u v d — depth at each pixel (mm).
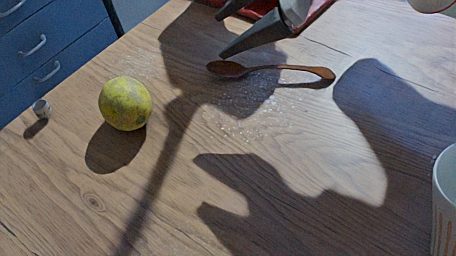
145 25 943
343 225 570
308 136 673
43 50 1905
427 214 555
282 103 725
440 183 468
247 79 777
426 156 609
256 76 777
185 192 652
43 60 1923
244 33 608
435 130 633
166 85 808
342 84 726
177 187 660
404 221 556
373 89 706
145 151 717
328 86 729
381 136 646
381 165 615
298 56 789
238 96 755
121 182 686
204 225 611
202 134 716
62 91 857
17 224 672
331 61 765
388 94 694
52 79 1987
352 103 697
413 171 598
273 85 755
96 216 654
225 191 639
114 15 2110
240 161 668
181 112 757
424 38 758
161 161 697
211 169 669
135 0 2134
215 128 719
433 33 761
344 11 845
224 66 797
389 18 808
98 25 2048
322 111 698
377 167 614
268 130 695
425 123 645
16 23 1777
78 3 1936
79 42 2013
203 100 765
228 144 693
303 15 576
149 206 648
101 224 644
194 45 866
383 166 613
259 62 798
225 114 734
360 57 758
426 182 584
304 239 569
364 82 720
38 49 1888
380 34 785
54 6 1864
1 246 651
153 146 720
